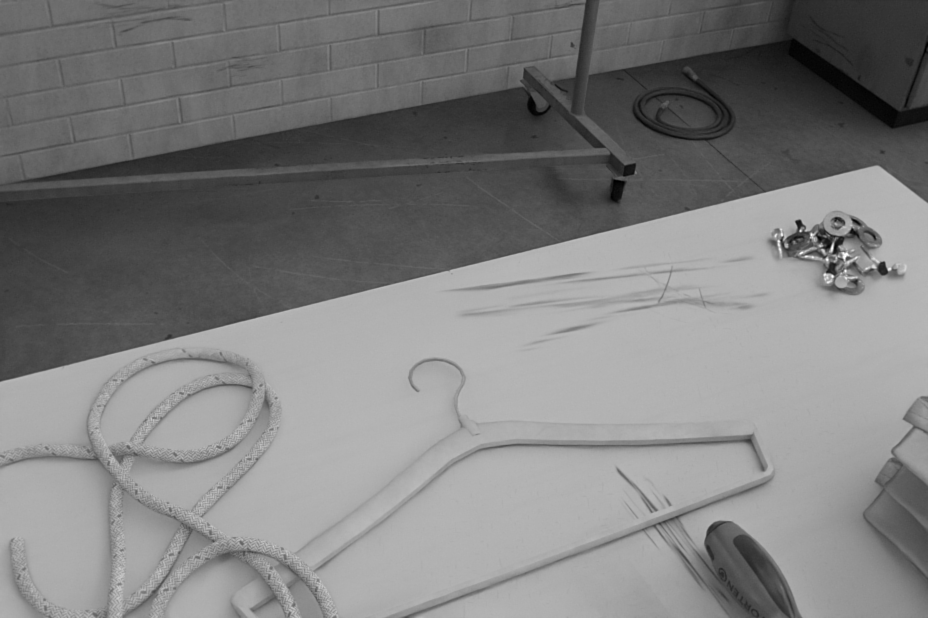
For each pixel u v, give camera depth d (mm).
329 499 755
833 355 902
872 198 1092
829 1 3017
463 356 876
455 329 901
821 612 703
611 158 2511
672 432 808
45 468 761
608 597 705
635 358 885
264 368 852
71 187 2286
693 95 3000
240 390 832
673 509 752
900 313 950
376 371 857
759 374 879
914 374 889
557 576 716
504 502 762
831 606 707
